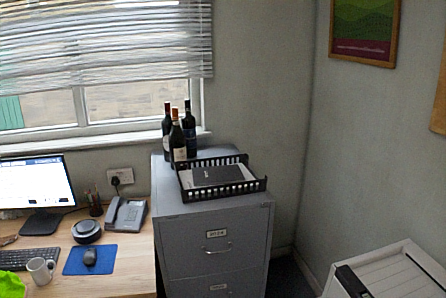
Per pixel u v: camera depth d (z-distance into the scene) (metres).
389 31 0.940
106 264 1.068
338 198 1.435
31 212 1.390
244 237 1.071
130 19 1.211
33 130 1.438
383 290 0.699
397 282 0.721
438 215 0.805
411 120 0.909
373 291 0.704
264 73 1.505
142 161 1.533
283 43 1.464
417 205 0.901
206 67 1.393
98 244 1.189
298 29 1.451
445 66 0.718
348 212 1.349
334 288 0.778
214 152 1.477
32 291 0.891
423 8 0.771
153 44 1.298
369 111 1.139
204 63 1.381
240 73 1.475
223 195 1.051
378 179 1.116
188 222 0.984
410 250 0.808
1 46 1.112
